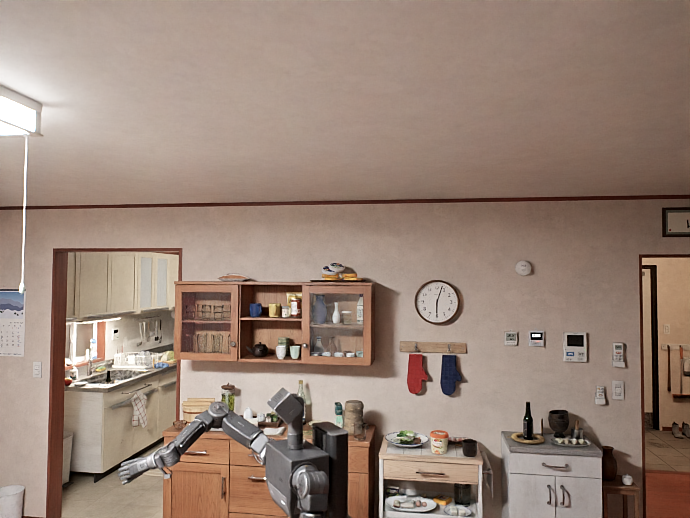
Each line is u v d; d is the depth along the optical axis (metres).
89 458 4.819
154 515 4.152
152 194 3.504
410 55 1.306
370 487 3.340
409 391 3.561
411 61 1.342
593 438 3.425
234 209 3.858
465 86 1.514
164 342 7.210
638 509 3.160
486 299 3.561
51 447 4.008
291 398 2.087
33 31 1.190
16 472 4.045
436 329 3.604
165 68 1.396
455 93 1.571
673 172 2.699
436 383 3.590
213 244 3.872
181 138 2.095
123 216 3.991
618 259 3.443
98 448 4.809
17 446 4.052
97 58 1.335
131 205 3.974
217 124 1.902
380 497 3.183
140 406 5.235
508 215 3.560
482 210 3.587
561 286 3.491
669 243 3.400
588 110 1.722
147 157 2.429
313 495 1.893
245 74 1.434
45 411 4.028
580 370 3.453
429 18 1.121
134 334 6.465
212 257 3.870
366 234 3.702
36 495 4.012
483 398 3.539
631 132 1.974
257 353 3.574
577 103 1.654
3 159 2.487
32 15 1.117
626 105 1.670
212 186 3.186
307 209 3.774
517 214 3.551
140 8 1.086
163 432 3.442
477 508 3.316
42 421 4.028
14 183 3.122
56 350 4.063
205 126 1.928
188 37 1.216
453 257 3.605
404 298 3.645
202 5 1.073
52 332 4.031
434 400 3.588
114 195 3.556
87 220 4.035
